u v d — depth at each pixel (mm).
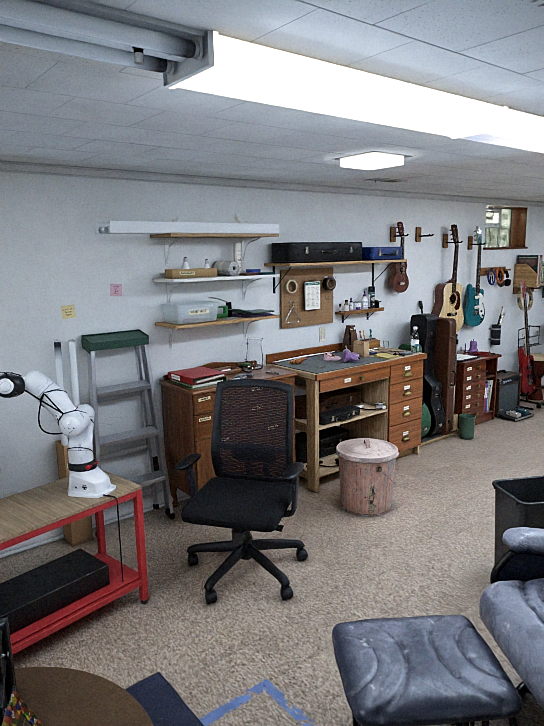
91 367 3336
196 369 3774
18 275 3149
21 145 2588
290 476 2749
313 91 1531
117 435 3496
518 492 3007
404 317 5250
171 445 3763
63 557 2783
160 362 3762
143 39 1217
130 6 1154
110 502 2600
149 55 1349
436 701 1694
